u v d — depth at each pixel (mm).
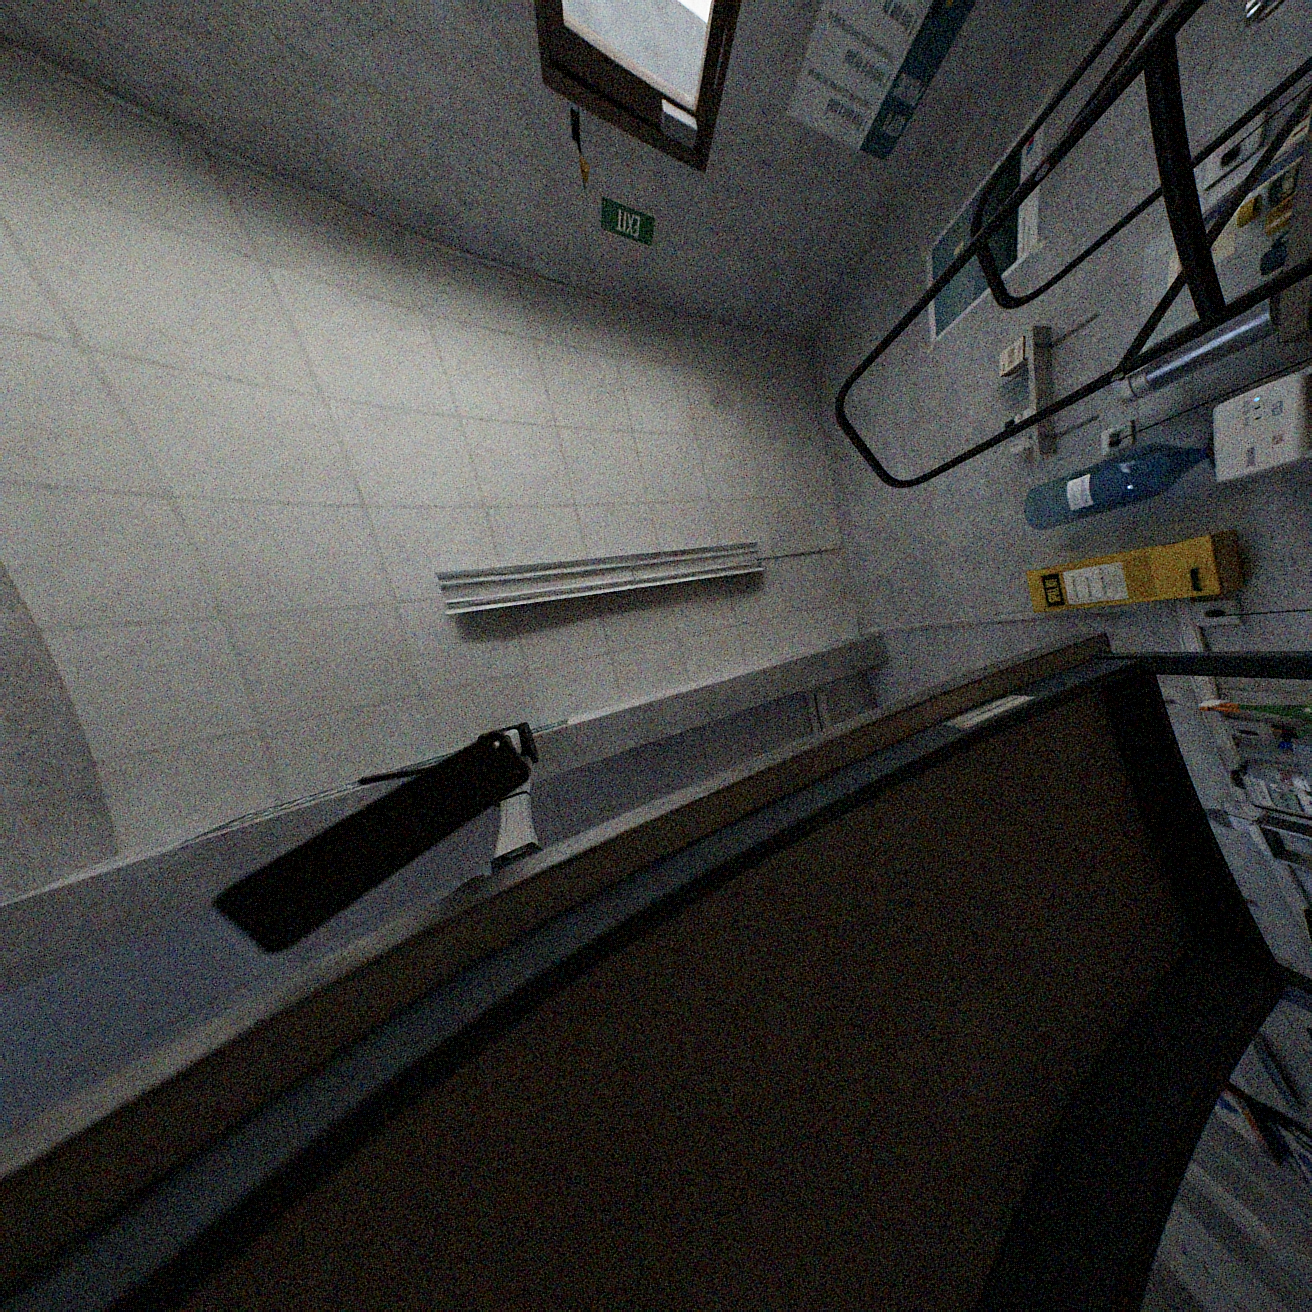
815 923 410
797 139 2000
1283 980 668
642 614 2379
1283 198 1459
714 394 2722
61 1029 1511
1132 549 1766
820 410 3139
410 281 1986
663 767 2377
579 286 2315
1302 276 703
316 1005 248
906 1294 417
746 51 1746
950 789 525
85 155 1669
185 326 1686
